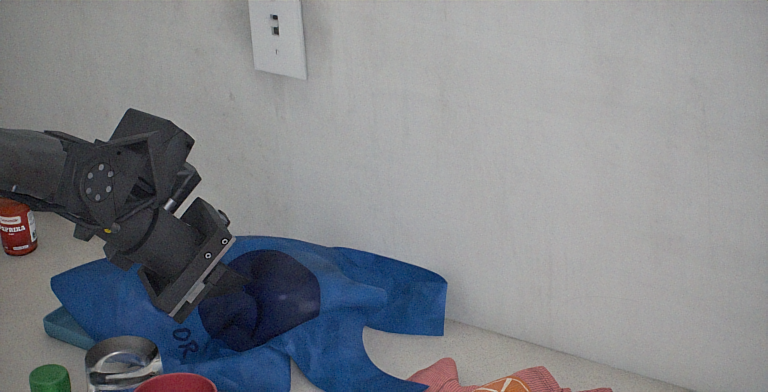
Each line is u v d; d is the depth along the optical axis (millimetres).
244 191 1969
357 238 1892
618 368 1746
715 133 1566
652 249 1661
